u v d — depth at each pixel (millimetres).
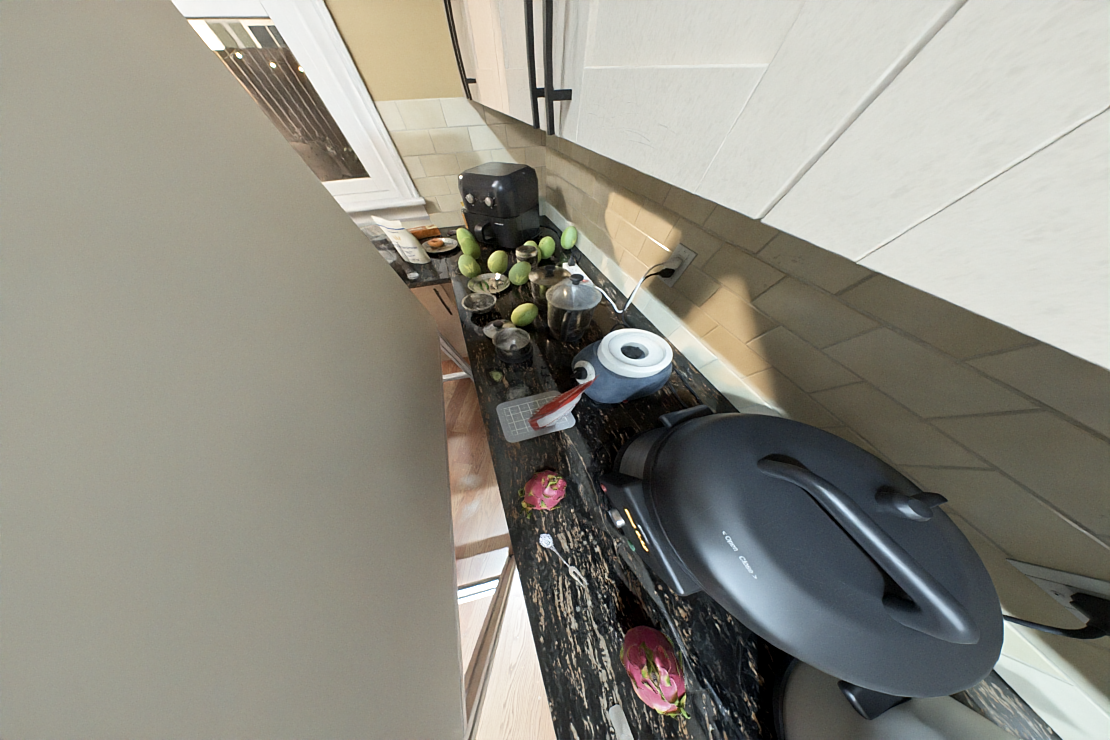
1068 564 233
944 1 71
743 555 201
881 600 177
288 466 228
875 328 298
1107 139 60
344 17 615
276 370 245
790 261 354
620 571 371
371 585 275
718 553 207
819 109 101
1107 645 228
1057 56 61
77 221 151
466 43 549
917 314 264
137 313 164
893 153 88
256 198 288
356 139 853
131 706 120
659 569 269
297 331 285
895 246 95
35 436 118
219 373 198
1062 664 255
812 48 97
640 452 363
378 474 343
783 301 380
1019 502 246
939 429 279
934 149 81
